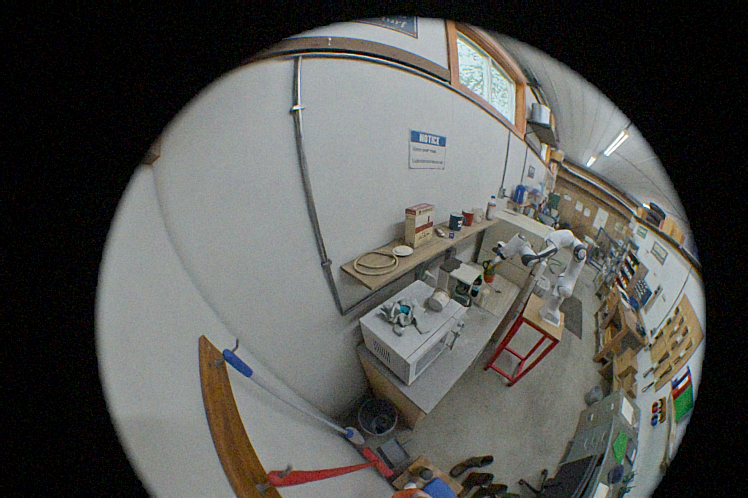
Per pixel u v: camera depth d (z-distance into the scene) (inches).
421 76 12.18
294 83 5.80
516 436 57.46
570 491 18.86
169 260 7.54
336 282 31.40
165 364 4.61
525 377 74.32
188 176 5.71
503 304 54.57
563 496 19.52
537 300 55.14
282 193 16.39
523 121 36.40
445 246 34.45
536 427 58.33
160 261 5.86
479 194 48.55
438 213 40.49
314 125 12.59
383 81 11.23
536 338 88.60
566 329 92.07
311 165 16.50
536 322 48.61
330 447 28.72
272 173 13.79
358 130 16.60
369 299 39.36
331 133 14.82
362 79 9.70
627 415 27.61
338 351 42.43
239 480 4.79
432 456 56.01
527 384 71.93
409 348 32.46
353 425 63.73
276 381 29.09
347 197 23.26
